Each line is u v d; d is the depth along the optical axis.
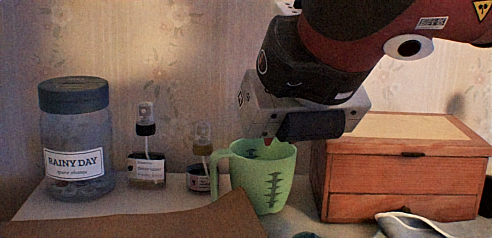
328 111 0.500
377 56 0.411
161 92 0.756
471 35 0.395
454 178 0.594
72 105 0.603
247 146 0.682
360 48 0.396
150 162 0.678
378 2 0.353
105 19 0.716
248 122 0.496
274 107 0.476
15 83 0.728
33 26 0.707
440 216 0.607
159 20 0.724
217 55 0.748
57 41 0.717
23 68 0.723
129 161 0.681
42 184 0.687
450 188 0.598
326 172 0.592
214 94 0.765
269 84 0.449
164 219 0.604
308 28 0.415
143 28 0.725
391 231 0.557
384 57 0.775
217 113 0.774
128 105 0.756
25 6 0.697
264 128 0.500
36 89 0.734
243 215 0.604
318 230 0.601
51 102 0.602
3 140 0.751
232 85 0.764
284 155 0.675
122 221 0.588
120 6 0.713
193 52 0.743
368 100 0.516
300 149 0.805
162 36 0.732
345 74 0.426
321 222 0.621
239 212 0.608
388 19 0.364
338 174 0.593
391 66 0.780
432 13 0.368
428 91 0.799
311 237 0.567
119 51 0.731
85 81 0.652
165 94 0.757
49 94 0.600
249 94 0.490
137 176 0.685
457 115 0.817
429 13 0.368
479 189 0.599
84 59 0.729
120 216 0.600
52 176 0.631
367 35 0.377
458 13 0.372
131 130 0.768
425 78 0.792
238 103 0.522
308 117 0.490
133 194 0.675
